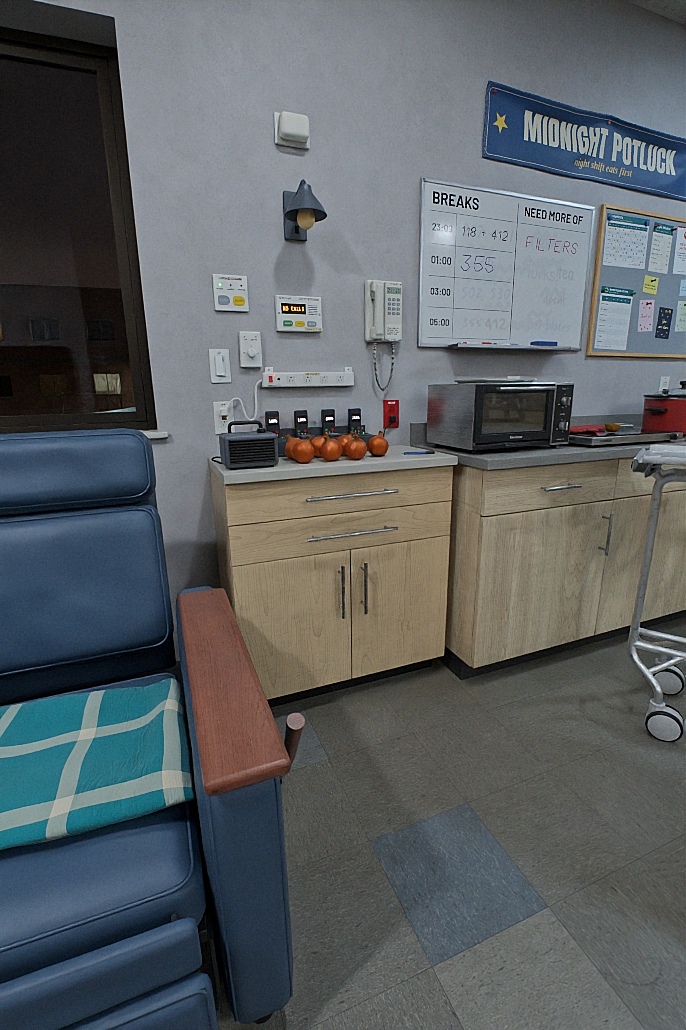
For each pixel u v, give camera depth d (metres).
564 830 1.219
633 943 0.958
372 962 0.940
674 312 2.375
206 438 1.697
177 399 1.630
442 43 1.664
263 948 0.741
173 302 1.554
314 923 1.014
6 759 0.850
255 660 1.559
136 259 1.599
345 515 1.553
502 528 1.656
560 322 2.127
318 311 1.712
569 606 1.883
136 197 1.446
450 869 1.126
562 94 1.880
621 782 1.364
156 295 1.531
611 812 1.267
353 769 1.438
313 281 1.702
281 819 0.720
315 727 1.622
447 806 1.301
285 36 1.484
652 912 1.015
